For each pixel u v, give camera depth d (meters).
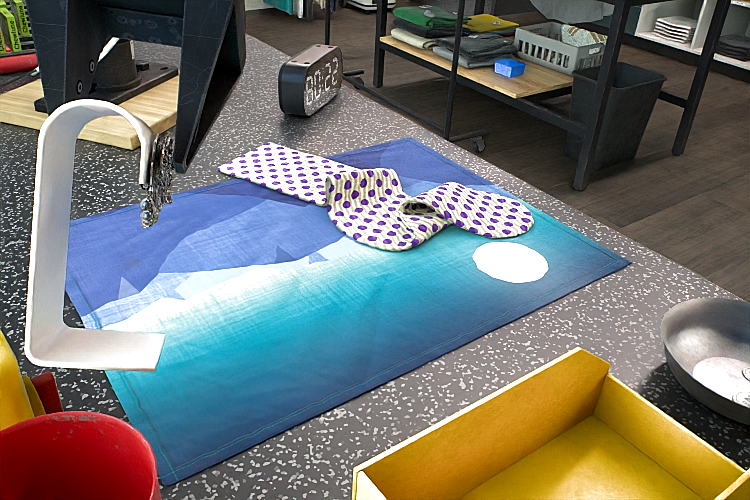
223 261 0.561
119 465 0.297
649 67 4.299
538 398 0.372
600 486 0.384
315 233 0.607
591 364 0.393
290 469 0.388
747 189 2.850
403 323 0.504
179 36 0.407
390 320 0.507
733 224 2.580
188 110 0.361
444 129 2.835
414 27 3.346
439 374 0.461
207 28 0.350
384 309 0.518
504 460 0.383
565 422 0.411
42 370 0.444
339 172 0.703
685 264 2.317
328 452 0.400
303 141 0.780
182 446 0.396
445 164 0.743
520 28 3.283
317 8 5.153
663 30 4.540
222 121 0.818
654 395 0.455
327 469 0.389
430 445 0.324
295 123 0.824
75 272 0.536
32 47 1.668
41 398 0.368
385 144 0.780
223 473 0.383
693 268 2.298
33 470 0.290
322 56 0.842
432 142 0.797
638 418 0.401
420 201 0.609
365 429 0.416
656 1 2.454
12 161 0.699
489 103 3.569
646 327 0.517
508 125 3.318
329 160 0.726
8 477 0.283
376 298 0.529
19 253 0.558
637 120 2.900
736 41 4.252
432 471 0.338
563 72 3.132
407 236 0.601
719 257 2.368
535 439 0.396
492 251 0.596
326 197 0.639
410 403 0.437
